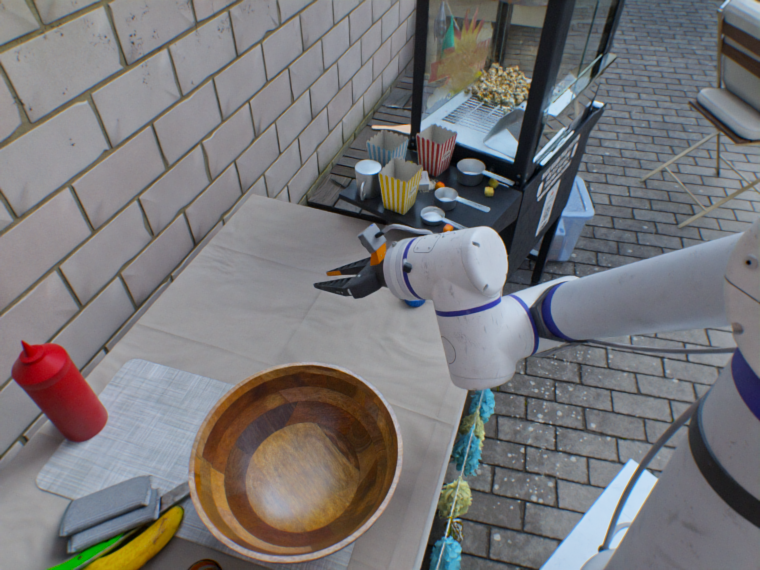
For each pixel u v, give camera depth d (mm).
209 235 1483
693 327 545
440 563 1328
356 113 2321
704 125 3184
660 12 4545
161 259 1311
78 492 869
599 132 3128
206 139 1365
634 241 2436
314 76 1848
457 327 756
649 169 2855
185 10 1173
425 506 853
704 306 502
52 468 898
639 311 582
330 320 1131
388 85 2640
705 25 4339
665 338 2036
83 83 974
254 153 1600
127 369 1041
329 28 1865
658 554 420
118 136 1083
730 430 324
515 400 1844
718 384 346
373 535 822
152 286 1305
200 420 961
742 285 269
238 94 1444
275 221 1369
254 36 1447
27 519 840
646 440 1740
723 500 338
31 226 946
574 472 1660
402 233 1334
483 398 1459
